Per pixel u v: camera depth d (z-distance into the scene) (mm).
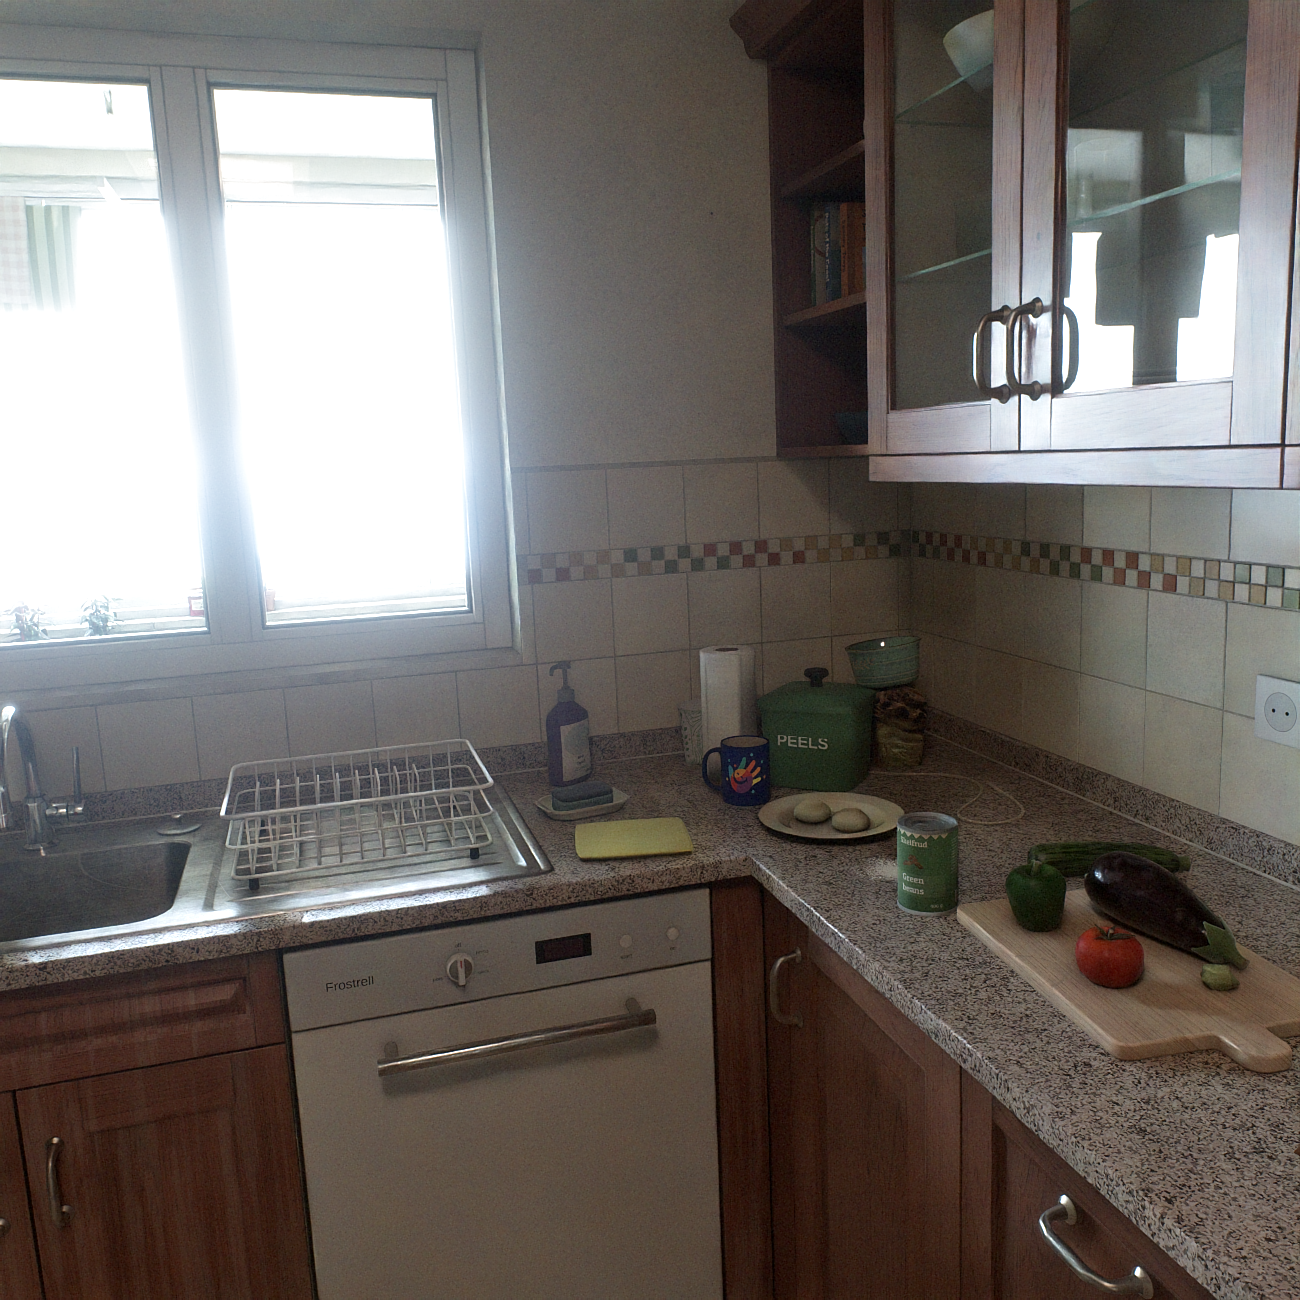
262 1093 1510
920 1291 1321
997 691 2060
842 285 2032
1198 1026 1079
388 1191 1573
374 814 1851
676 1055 1672
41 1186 1445
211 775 1980
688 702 2168
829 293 2071
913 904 1406
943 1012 1162
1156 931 1242
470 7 1925
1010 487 1966
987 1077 1068
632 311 2082
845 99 2114
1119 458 1229
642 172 2050
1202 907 1222
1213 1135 940
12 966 1370
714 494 2171
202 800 1969
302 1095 1517
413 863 1669
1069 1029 1118
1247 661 1496
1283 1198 860
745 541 2205
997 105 1379
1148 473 1189
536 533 2083
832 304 1939
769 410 2187
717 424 2161
